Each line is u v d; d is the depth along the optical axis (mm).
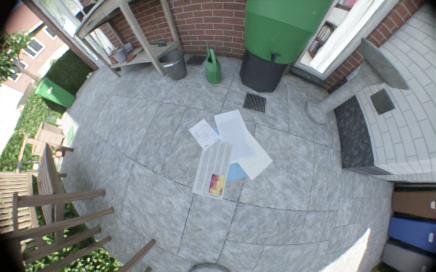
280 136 667
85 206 409
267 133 674
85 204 416
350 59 409
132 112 745
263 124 696
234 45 824
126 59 733
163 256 377
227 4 442
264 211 508
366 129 385
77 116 794
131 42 807
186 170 594
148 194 531
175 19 590
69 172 494
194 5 464
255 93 790
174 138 662
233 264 379
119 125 703
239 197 545
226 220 495
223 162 610
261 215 500
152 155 620
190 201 531
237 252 415
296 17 209
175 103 759
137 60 708
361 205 415
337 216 432
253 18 310
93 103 848
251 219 494
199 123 697
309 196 520
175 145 645
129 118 724
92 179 517
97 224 375
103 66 1292
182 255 395
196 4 455
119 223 426
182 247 419
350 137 536
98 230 339
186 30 716
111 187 519
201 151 634
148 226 452
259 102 756
